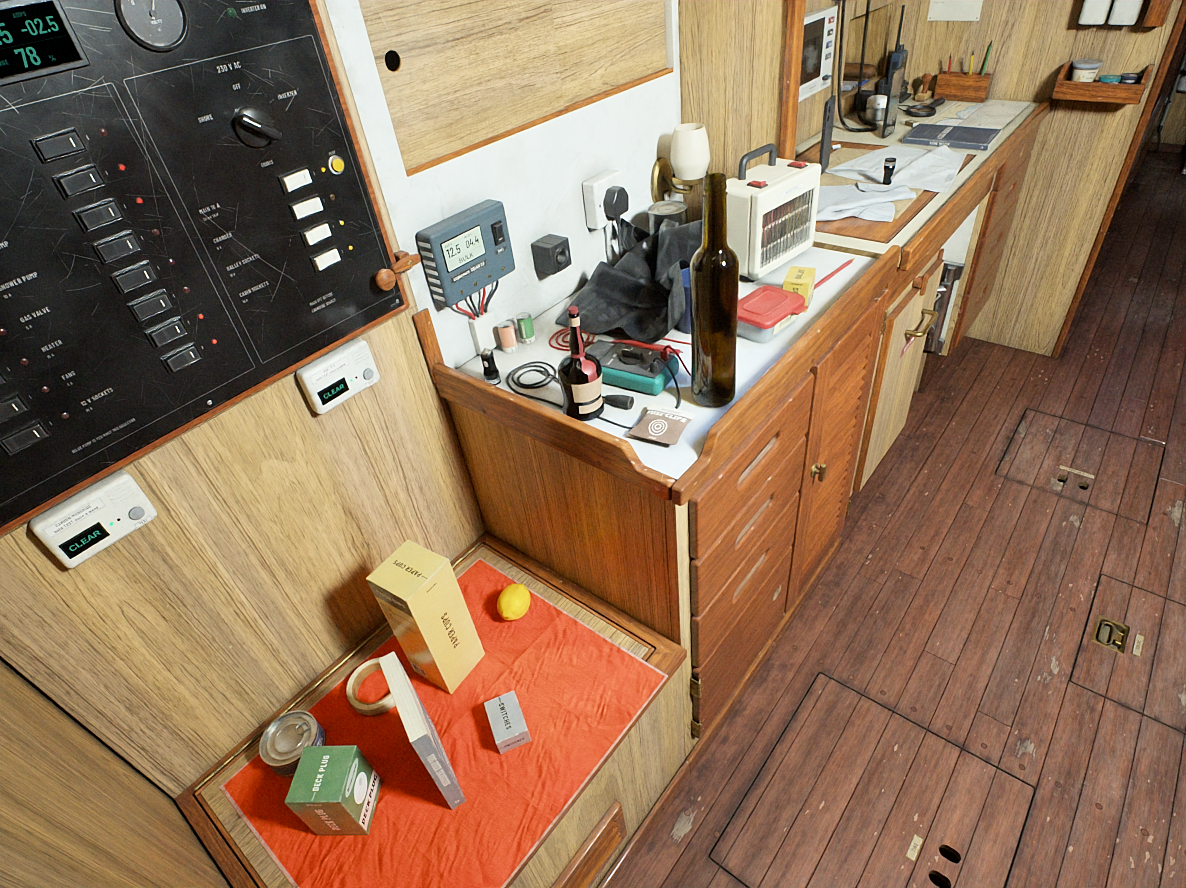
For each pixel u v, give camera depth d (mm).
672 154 1253
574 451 906
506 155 1015
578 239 1213
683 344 1070
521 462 1047
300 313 823
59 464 671
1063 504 1776
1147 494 1770
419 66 857
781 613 1442
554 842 921
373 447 1009
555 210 1140
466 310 1047
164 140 647
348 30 766
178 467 788
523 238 1104
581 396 905
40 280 607
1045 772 1259
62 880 440
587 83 1116
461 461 1173
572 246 1207
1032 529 1722
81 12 563
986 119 1815
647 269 1185
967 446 1995
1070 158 1952
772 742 1369
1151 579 1563
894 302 1354
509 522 1205
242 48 671
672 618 1017
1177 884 1092
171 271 693
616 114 1176
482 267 1008
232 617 916
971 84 1965
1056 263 2132
